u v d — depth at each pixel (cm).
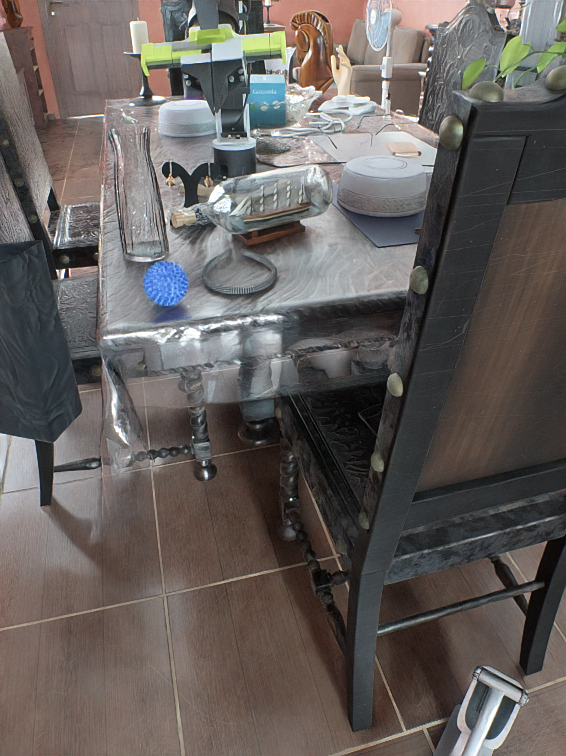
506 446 69.6
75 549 135.0
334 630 106.1
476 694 96.0
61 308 137.8
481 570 130.7
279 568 131.5
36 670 110.5
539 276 50.4
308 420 104.5
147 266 89.5
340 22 559.6
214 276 86.6
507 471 74.2
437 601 124.2
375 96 423.7
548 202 44.8
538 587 99.2
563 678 109.6
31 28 481.8
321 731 102.1
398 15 368.5
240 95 106.6
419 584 127.8
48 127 513.8
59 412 113.5
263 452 163.1
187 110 157.7
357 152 146.2
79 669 111.0
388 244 96.7
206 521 142.5
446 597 125.0
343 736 101.3
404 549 82.0
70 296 142.6
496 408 63.1
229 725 102.9
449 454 67.1
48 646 114.8
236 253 93.6
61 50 509.3
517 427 67.2
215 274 87.2
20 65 475.5
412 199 107.1
